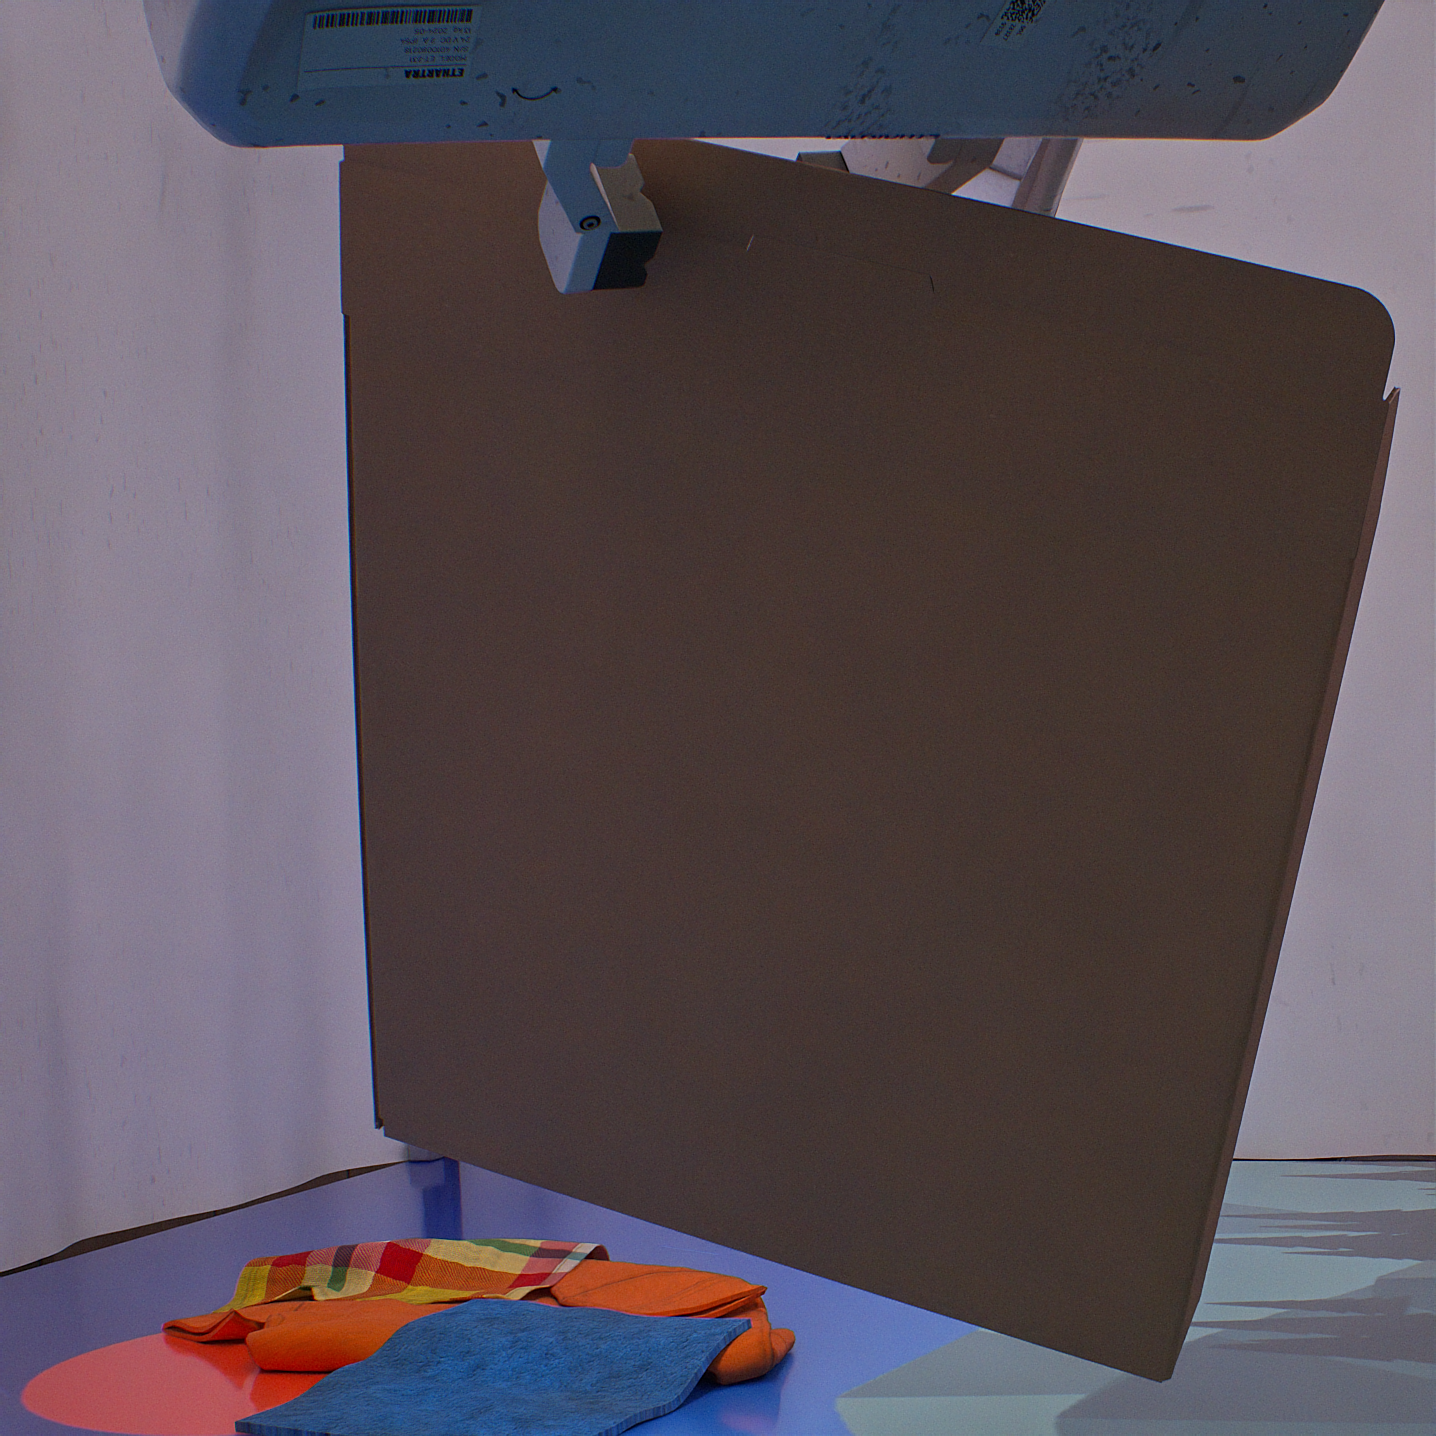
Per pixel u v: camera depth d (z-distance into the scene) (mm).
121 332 1239
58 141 1187
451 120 302
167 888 1285
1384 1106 1438
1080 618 393
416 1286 1039
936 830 424
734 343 383
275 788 1402
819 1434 791
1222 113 372
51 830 1193
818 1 310
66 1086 1205
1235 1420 797
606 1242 1189
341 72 285
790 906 443
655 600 415
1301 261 1417
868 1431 794
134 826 1257
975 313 368
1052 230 358
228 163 1338
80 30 1199
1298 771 396
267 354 1396
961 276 366
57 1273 1116
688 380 389
